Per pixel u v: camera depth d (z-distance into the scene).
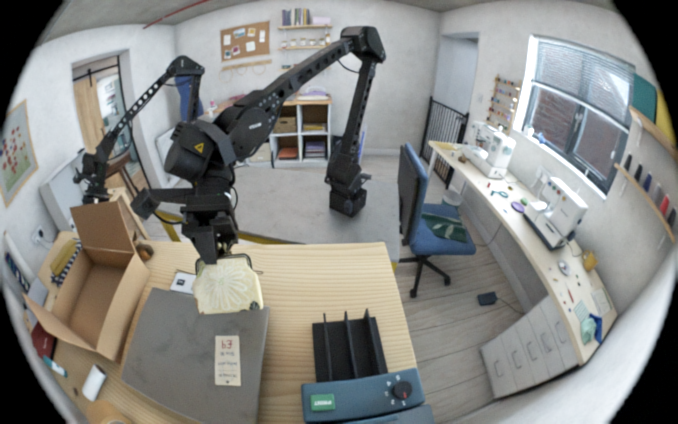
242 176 0.914
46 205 0.444
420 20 1.935
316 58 0.355
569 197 0.597
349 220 0.698
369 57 0.493
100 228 0.316
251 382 0.240
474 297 1.314
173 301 0.328
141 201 0.240
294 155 2.699
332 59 0.406
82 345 0.117
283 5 1.769
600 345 0.242
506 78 1.220
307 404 0.178
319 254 0.501
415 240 1.165
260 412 0.221
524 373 0.547
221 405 0.197
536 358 0.513
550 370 0.399
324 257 0.495
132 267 0.335
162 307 0.311
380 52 0.471
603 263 0.498
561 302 0.482
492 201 1.026
